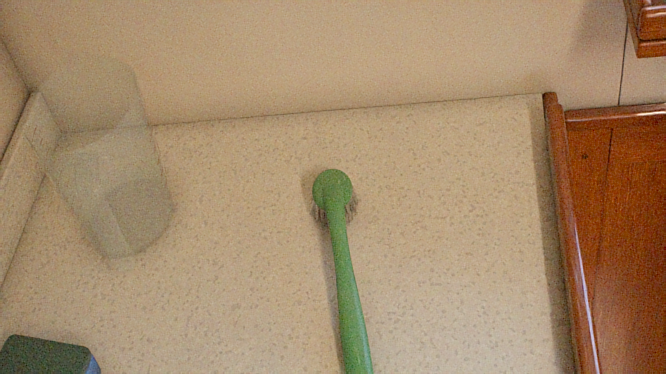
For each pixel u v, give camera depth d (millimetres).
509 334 699
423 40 839
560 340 686
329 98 903
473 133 851
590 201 958
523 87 868
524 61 845
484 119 861
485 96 881
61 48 889
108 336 776
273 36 852
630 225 987
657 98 862
